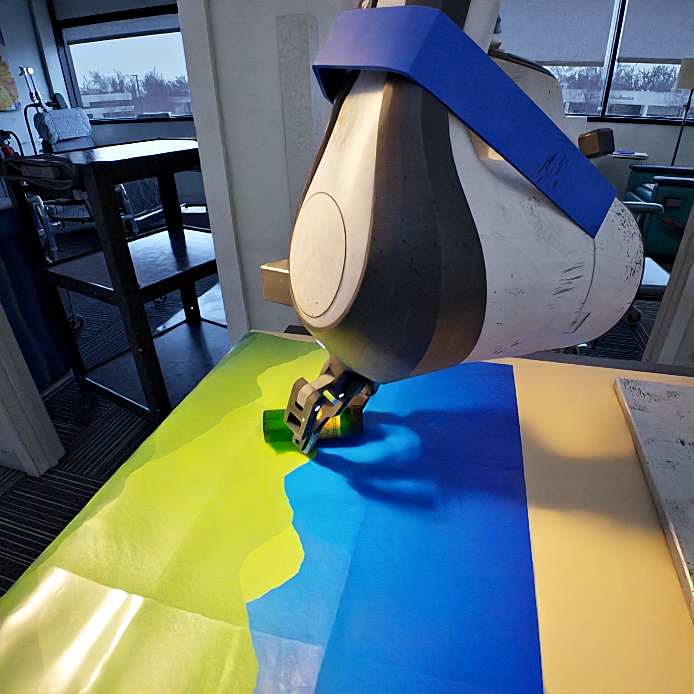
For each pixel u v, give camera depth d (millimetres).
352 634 289
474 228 150
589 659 271
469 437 456
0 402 1423
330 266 159
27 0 4600
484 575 325
